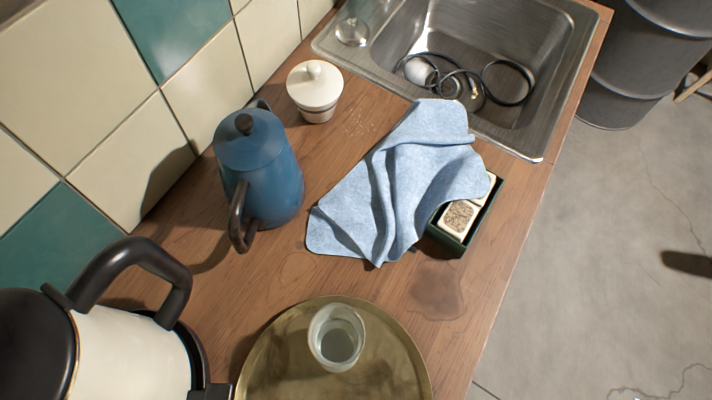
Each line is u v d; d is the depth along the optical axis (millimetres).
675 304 1452
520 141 632
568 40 745
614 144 1770
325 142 621
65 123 388
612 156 1740
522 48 875
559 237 1556
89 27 367
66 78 369
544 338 1381
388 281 525
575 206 1621
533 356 1353
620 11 1465
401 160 582
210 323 493
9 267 403
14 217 385
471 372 478
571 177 1684
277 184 484
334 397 458
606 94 1667
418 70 889
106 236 503
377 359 478
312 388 461
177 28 457
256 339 486
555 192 1648
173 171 562
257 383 461
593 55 729
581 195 1646
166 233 544
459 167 566
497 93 866
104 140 439
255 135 454
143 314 476
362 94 668
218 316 497
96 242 493
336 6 765
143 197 531
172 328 442
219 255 533
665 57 1452
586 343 1378
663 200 1649
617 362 1354
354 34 717
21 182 375
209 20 495
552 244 1542
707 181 1699
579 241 1552
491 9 853
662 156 1750
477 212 533
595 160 1728
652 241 1563
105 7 372
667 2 1323
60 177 412
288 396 456
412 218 548
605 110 1723
